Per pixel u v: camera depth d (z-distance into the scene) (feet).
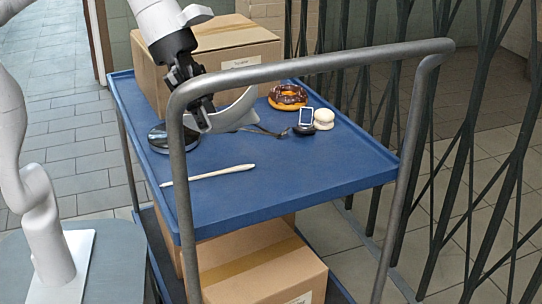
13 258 3.982
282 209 2.815
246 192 2.941
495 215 3.462
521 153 3.084
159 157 3.265
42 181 3.250
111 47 8.817
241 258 3.811
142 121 3.704
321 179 3.068
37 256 3.501
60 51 11.392
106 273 3.894
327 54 2.035
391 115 4.724
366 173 3.045
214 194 2.919
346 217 6.071
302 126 3.659
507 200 3.374
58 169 6.923
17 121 2.846
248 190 2.959
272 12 6.673
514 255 3.300
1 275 3.798
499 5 3.060
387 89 4.763
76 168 6.953
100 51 9.095
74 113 8.487
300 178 3.075
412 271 5.275
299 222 6.004
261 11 6.605
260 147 3.391
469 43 12.085
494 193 6.539
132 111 3.850
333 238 5.754
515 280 5.103
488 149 7.579
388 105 4.660
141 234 4.326
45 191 3.279
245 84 1.896
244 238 4.016
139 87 4.219
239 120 2.642
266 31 4.005
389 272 5.249
